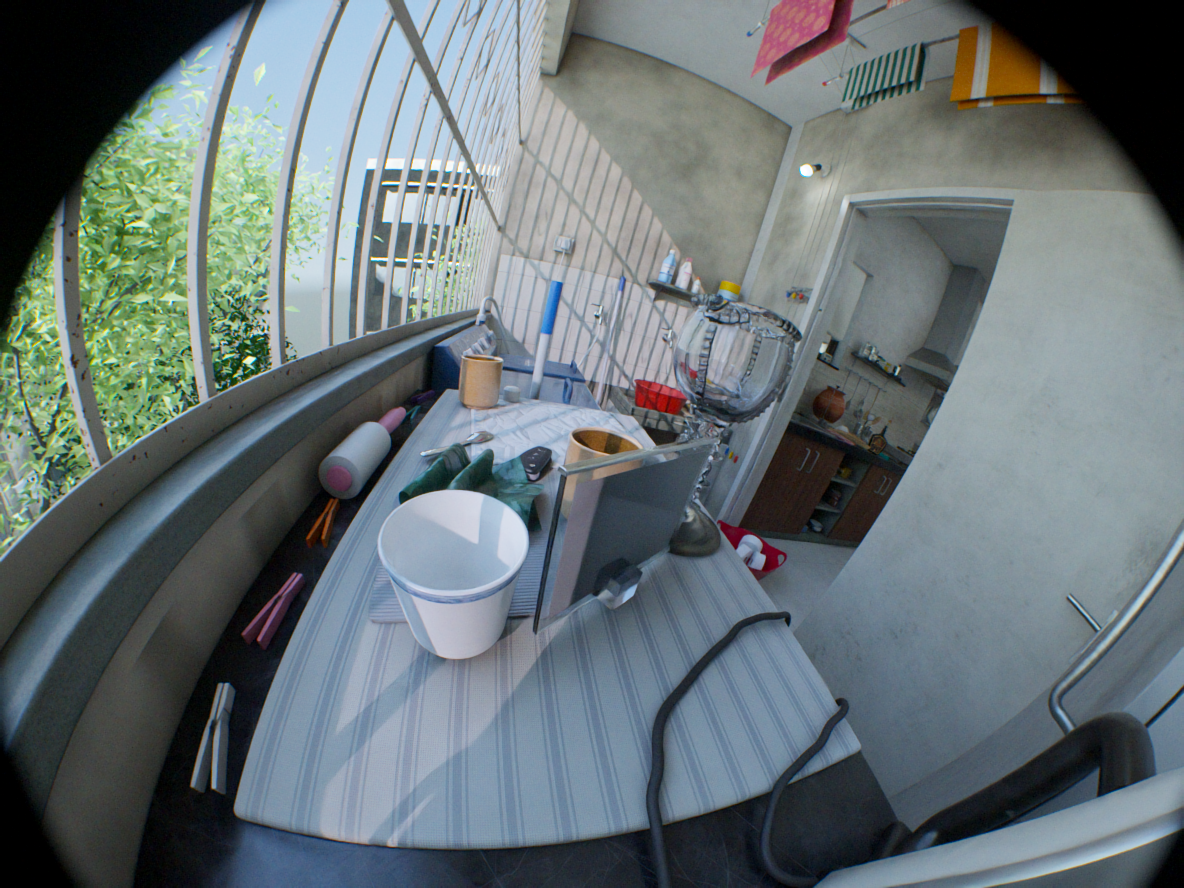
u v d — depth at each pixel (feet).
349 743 0.461
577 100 3.434
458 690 0.621
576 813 0.491
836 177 3.415
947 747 1.923
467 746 0.538
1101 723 0.181
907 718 2.441
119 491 0.289
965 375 2.295
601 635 0.837
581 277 5.655
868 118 2.402
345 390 1.058
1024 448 1.715
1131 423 0.748
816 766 0.641
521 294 5.634
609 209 4.926
